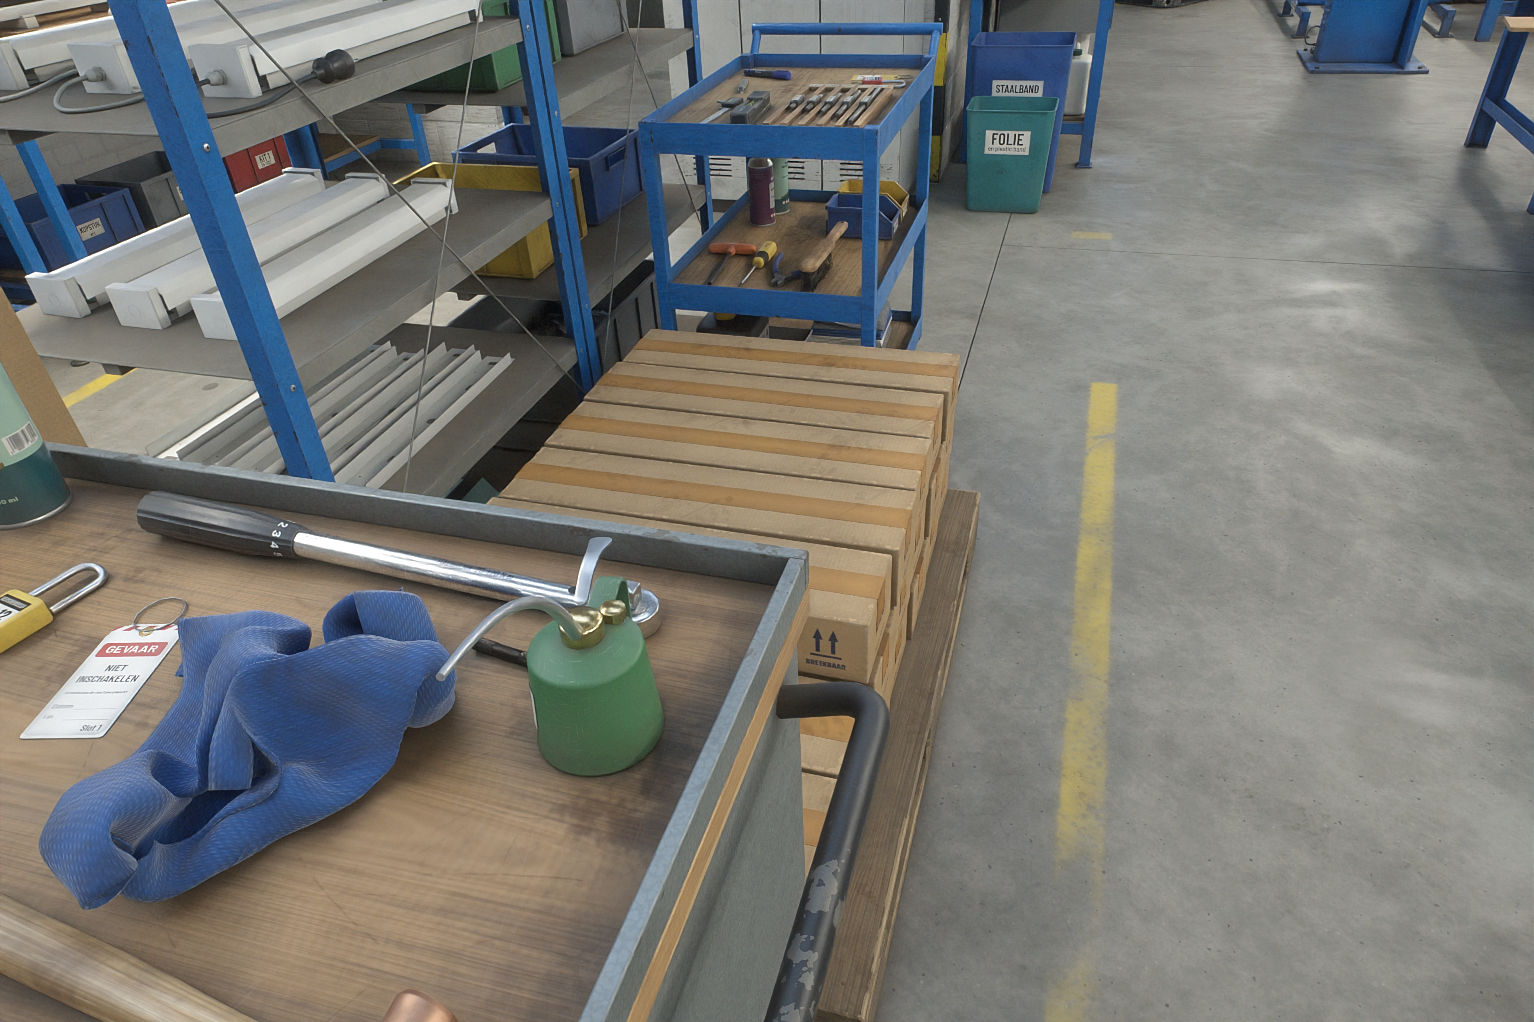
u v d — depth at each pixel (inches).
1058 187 169.44
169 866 21.20
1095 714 71.10
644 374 77.12
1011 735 69.83
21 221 118.27
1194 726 69.78
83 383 123.41
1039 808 64.65
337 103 54.86
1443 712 69.88
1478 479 92.89
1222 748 68.07
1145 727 69.90
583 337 86.09
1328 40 229.66
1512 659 73.79
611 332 101.11
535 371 81.44
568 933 20.15
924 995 54.82
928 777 67.12
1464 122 189.03
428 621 26.61
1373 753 67.18
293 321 59.91
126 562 31.44
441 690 23.25
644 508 61.90
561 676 22.15
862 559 56.64
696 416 71.26
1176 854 61.42
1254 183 166.09
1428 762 66.38
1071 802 64.93
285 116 51.47
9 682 27.12
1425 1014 52.91
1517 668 73.03
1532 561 82.87
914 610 69.25
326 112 54.16
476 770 23.77
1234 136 189.31
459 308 137.91
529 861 21.60
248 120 49.26
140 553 31.81
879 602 54.47
